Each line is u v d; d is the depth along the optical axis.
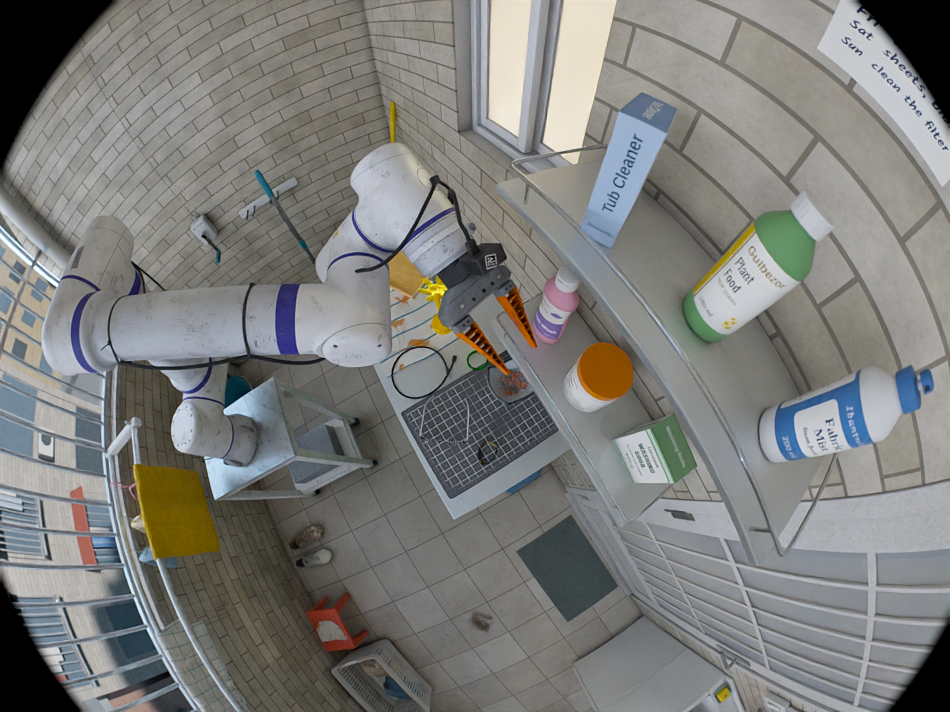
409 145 1.008
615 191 0.214
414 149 0.986
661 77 0.180
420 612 1.354
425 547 1.493
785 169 0.135
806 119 0.081
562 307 0.483
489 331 0.971
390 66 0.676
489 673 1.209
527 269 0.761
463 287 0.409
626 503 0.514
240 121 0.639
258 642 0.739
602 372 0.480
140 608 0.318
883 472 0.106
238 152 0.751
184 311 0.242
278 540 1.423
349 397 1.774
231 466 0.807
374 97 0.914
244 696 0.423
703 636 0.664
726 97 0.138
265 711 0.436
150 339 0.219
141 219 0.592
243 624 0.743
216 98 0.476
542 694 1.136
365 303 0.356
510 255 0.805
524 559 1.473
